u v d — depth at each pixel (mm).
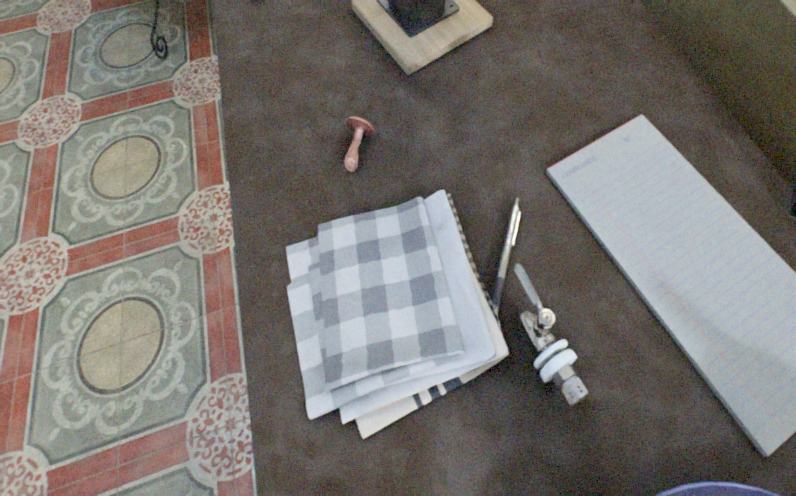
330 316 429
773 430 378
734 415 386
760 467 371
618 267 456
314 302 441
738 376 398
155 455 1272
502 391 404
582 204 485
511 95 570
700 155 518
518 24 632
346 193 507
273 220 493
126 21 2161
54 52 2072
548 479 371
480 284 444
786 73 520
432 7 595
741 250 455
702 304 430
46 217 1653
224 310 1467
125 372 1382
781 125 542
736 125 537
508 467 375
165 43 2021
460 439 386
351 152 511
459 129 546
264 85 589
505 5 651
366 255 453
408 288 433
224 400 1336
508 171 515
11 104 1925
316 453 384
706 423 387
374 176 517
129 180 1721
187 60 2023
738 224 469
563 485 368
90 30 2138
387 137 543
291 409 401
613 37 614
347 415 390
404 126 551
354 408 392
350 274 444
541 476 372
